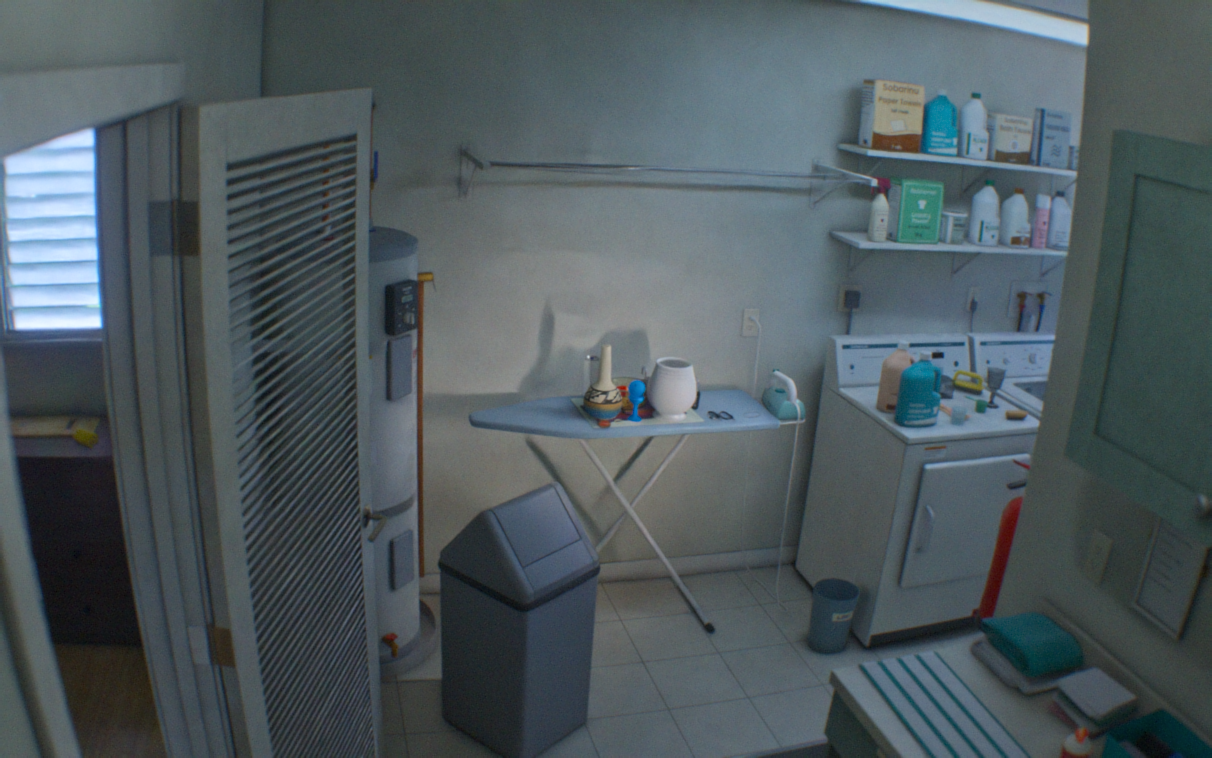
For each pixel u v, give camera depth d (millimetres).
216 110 1490
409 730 3059
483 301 3667
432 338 3661
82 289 3308
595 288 3753
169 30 1379
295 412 1984
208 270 1528
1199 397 1339
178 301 1526
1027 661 1844
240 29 2454
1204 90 1571
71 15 821
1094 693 1735
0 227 3161
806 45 3671
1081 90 4028
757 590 4077
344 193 2198
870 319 4075
